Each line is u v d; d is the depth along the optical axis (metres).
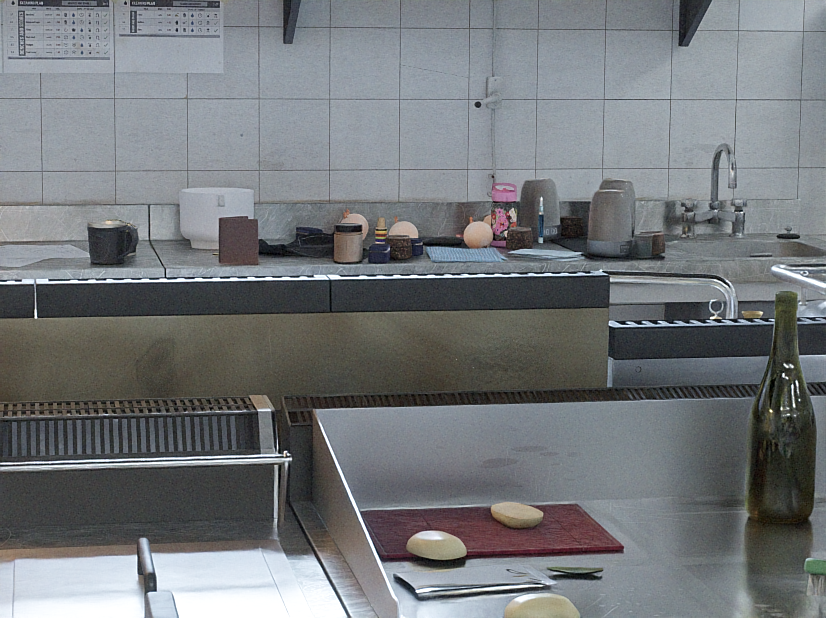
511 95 5.777
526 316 2.808
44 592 2.126
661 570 2.298
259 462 2.347
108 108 5.573
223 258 5.078
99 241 5.024
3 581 2.174
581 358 2.831
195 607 2.077
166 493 2.462
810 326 2.884
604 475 2.633
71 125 5.560
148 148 5.608
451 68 5.734
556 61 5.788
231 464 2.342
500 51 5.754
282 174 5.687
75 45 5.530
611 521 2.522
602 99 5.829
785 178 5.964
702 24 5.852
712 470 2.660
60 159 5.568
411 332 2.781
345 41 5.668
